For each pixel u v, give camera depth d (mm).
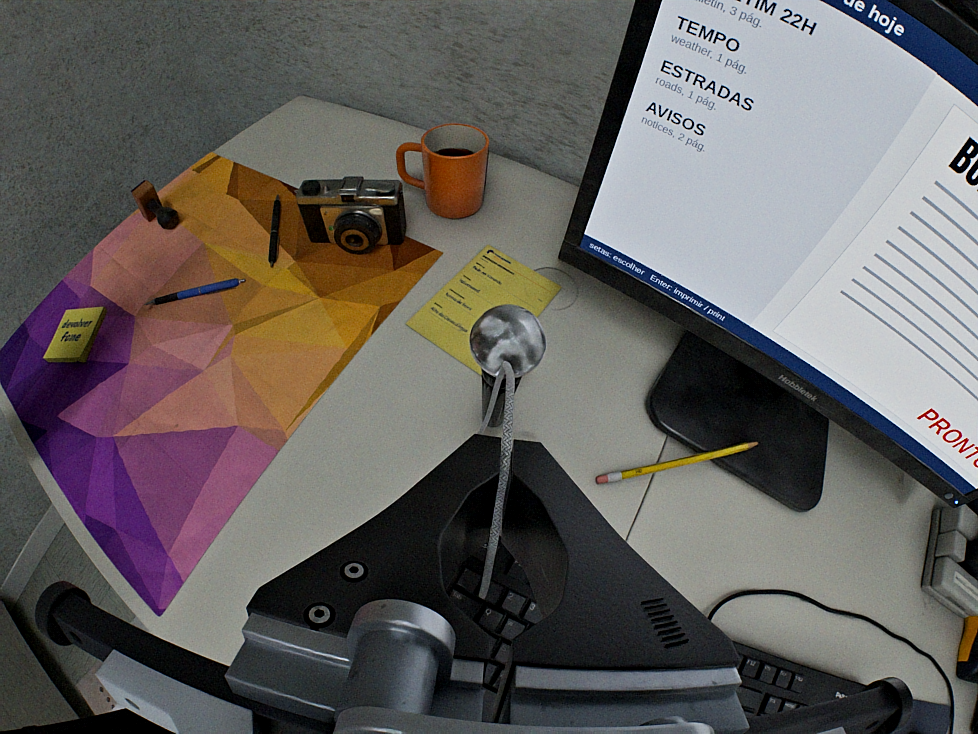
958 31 103
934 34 115
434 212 519
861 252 224
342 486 351
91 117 603
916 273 205
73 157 610
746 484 374
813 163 209
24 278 614
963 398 224
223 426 366
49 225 626
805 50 168
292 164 569
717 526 352
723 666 58
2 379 356
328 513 338
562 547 88
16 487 719
